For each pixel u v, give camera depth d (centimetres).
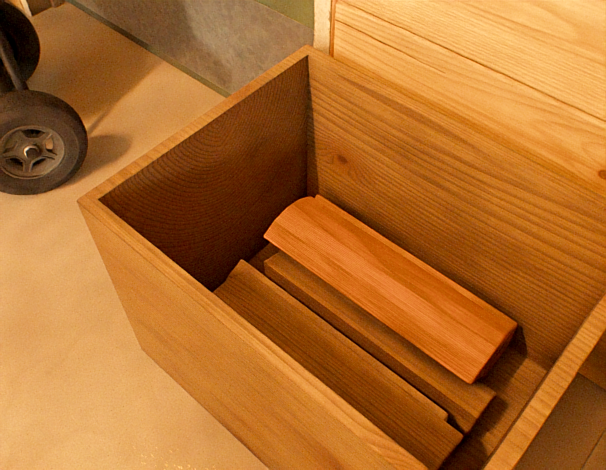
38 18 154.2
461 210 82.8
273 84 82.5
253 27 111.2
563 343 84.9
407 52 77.5
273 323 82.9
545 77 66.4
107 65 141.7
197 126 75.8
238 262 101.7
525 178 71.9
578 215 69.8
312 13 98.8
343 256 90.3
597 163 68.4
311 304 90.6
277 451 74.4
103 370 93.7
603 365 87.7
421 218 89.7
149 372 93.4
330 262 90.2
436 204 85.5
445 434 74.3
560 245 74.4
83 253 107.7
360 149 89.8
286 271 92.3
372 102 81.9
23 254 107.7
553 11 61.4
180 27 127.9
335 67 83.0
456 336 81.9
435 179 82.6
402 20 75.0
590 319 58.2
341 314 87.4
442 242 89.8
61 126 107.5
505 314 89.8
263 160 90.8
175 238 84.1
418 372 81.6
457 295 87.2
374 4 76.5
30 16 154.8
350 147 91.1
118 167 120.9
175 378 90.8
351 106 85.3
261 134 86.7
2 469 84.5
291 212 95.4
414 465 49.9
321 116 91.4
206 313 59.9
